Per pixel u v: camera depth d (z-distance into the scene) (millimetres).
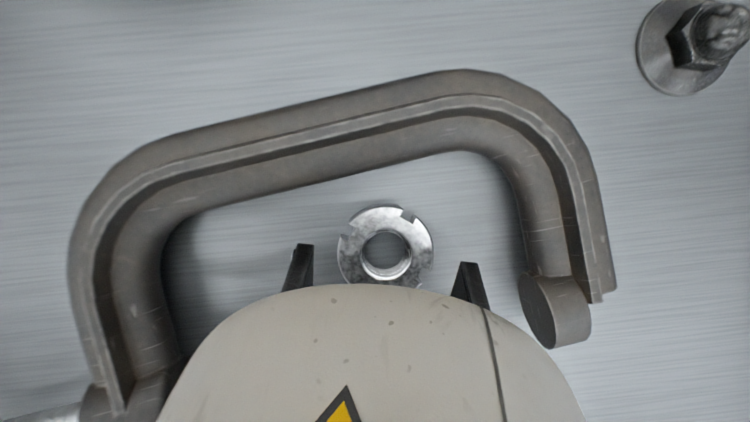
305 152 99
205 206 102
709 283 125
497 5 112
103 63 109
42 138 111
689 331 127
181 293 118
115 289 99
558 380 64
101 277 96
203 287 119
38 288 116
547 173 101
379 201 118
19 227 114
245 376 54
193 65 110
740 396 131
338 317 60
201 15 109
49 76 109
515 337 66
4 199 113
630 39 115
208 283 118
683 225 123
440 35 112
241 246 117
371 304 63
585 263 98
